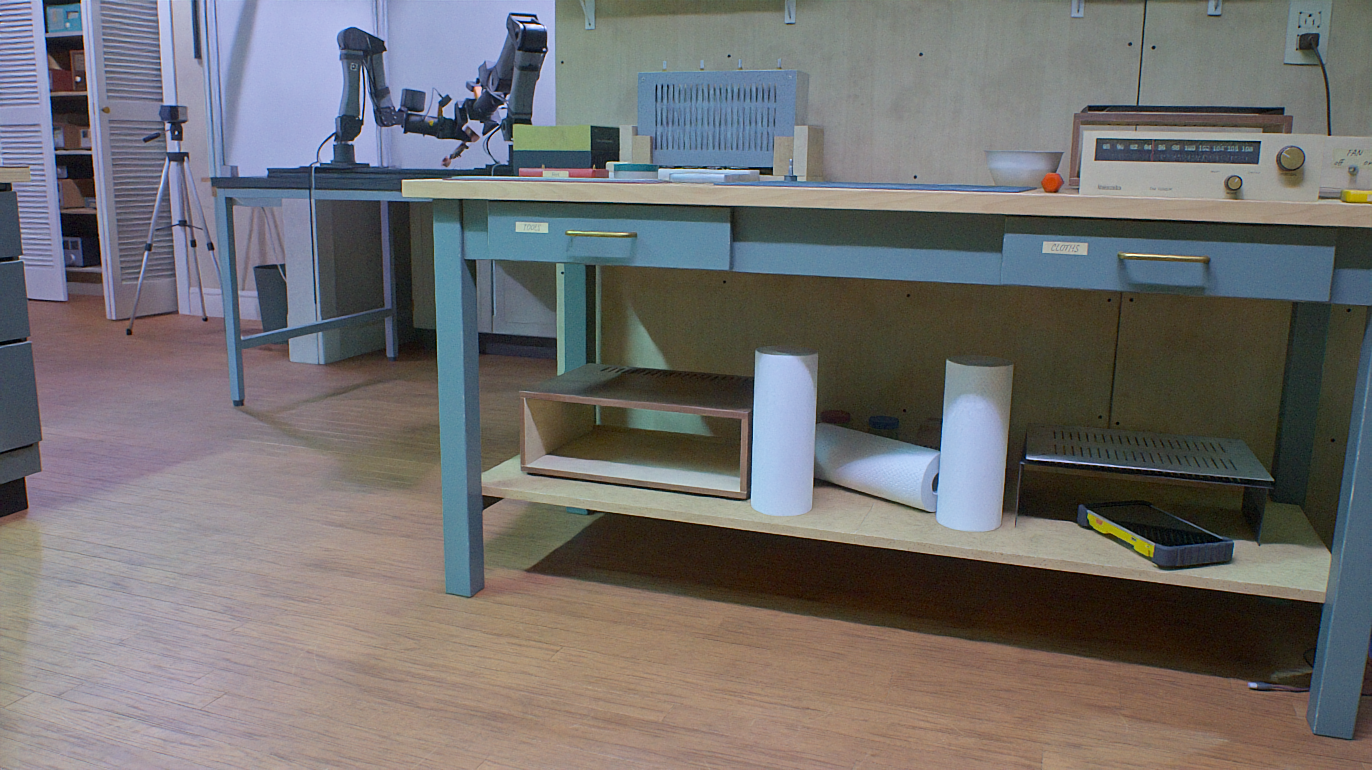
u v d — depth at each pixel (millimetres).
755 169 2076
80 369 4026
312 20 3695
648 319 2412
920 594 2016
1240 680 1678
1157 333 2052
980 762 1444
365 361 4261
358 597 1964
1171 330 2042
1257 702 1607
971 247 1559
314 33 3711
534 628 1848
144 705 1555
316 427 3205
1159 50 1959
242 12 3376
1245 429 2028
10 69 5685
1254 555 1669
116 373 3960
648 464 2071
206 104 3269
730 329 2350
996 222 1541
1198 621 1901
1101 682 1672
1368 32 1837
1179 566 1621
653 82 2081
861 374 2268
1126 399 2094
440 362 1897
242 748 1448
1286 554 1674
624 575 2093
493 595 1986
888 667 1720
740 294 2327
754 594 2009
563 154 2099
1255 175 1402
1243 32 1905
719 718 1555
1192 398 2051
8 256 2258
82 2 4906
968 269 1567
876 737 1507
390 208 4155
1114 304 2069
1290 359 1891
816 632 1847
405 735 1493
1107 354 2091
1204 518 1848
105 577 2030
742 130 2038
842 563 2171
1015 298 2131
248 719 1525
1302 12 1860
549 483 2007
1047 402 2147
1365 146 1588
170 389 3699
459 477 1929
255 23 3436
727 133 2049
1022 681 1675
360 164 3181
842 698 1618
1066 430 1939
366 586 2016
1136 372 2078
